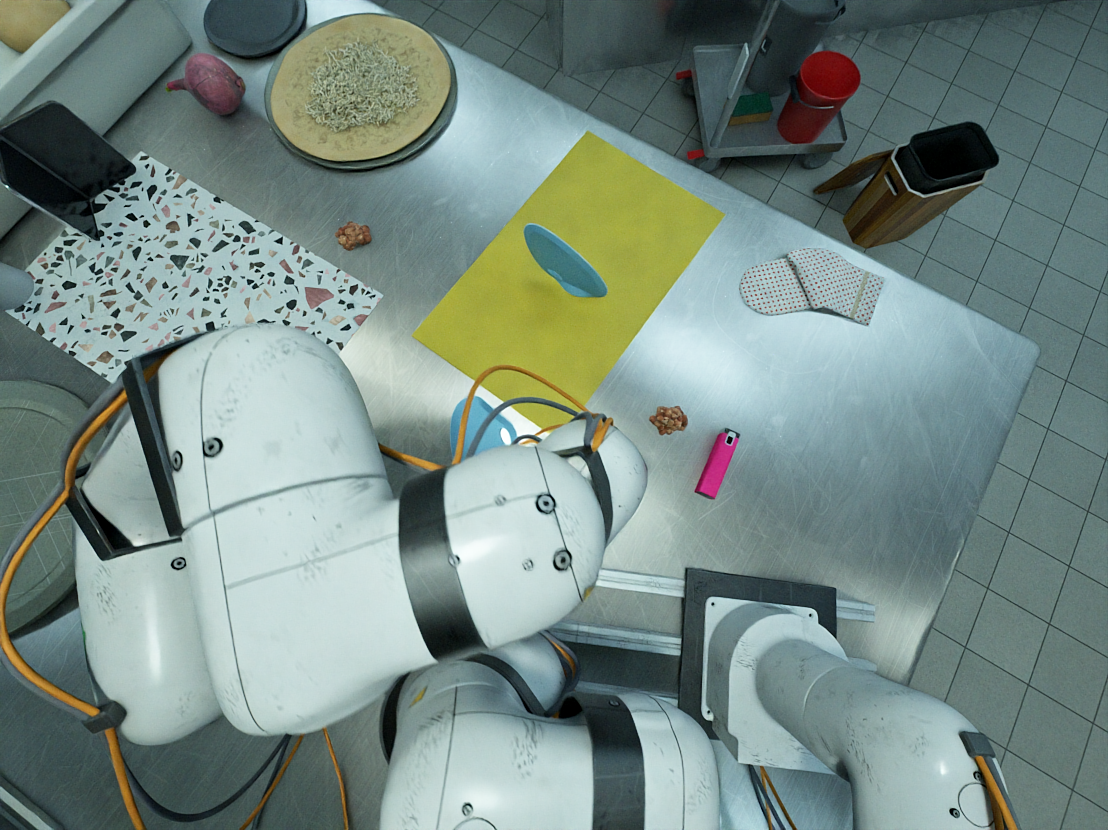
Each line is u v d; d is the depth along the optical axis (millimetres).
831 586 576
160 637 276
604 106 1851
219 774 524
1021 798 1327
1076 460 1549
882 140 1828
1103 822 1316
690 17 1748
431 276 665
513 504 168
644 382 632
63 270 660
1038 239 1736
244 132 716
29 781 520
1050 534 1494
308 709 158
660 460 609
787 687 394
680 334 649
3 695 539
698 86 1673
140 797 283
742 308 658
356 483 190
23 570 563
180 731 278
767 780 480
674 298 661
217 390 178
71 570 559
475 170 705
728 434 593
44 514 259
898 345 648
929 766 267
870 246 1706
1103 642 1423
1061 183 1792
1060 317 1665
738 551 584
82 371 628
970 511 598
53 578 560
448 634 159
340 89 719
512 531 164
